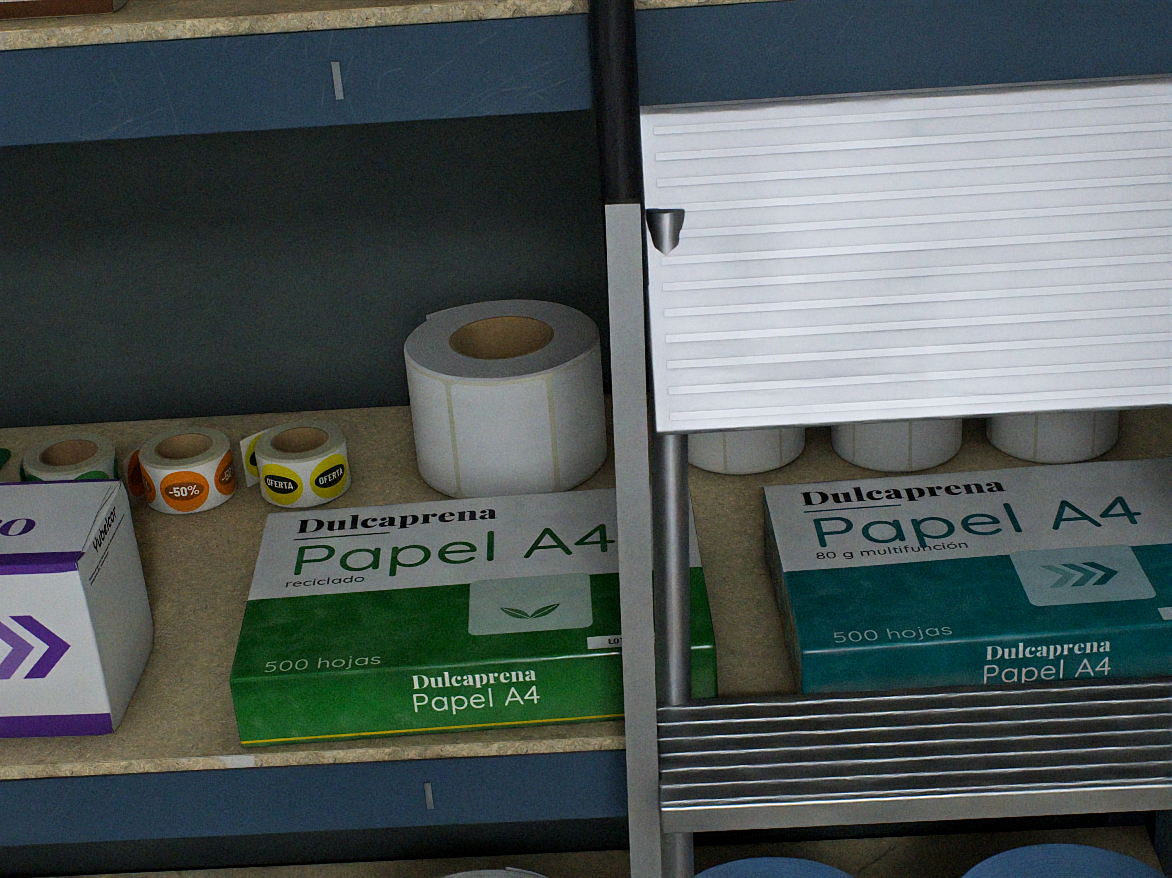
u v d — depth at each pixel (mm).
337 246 1604
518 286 1619
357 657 1205
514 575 1280
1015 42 999
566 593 1256
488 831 1878
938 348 1047
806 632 1196
